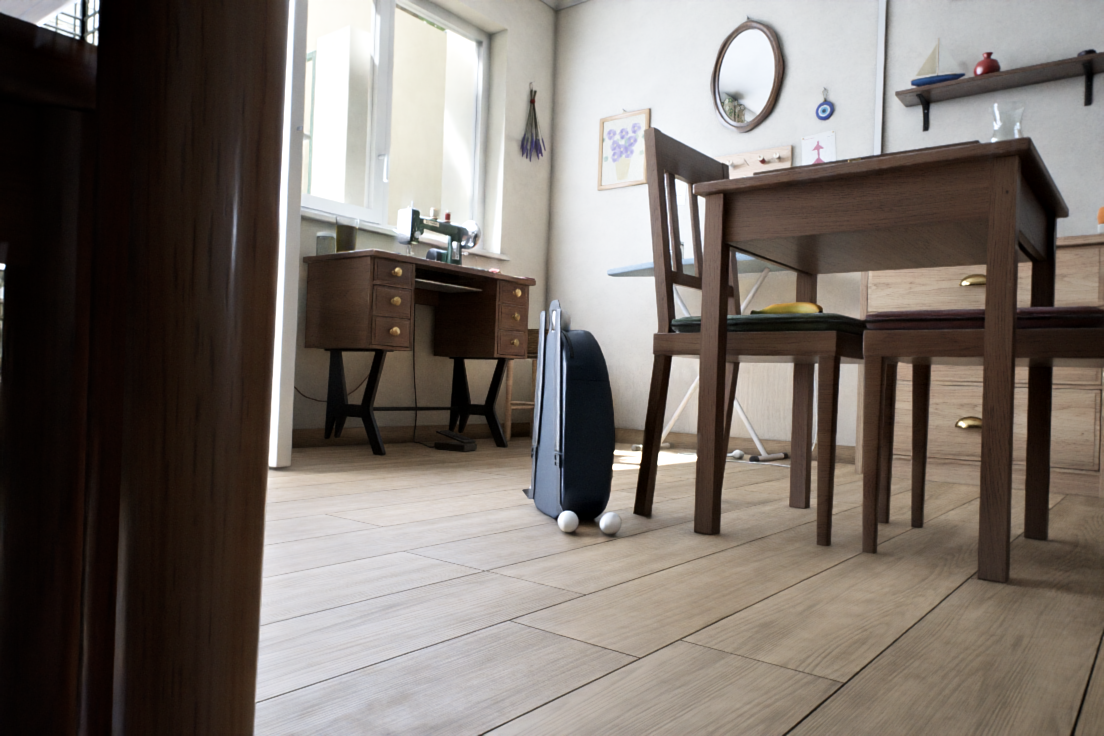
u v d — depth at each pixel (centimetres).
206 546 14.8
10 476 20.8
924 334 144.1
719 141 378.0
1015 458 263.7
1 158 20.2
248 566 15.5
